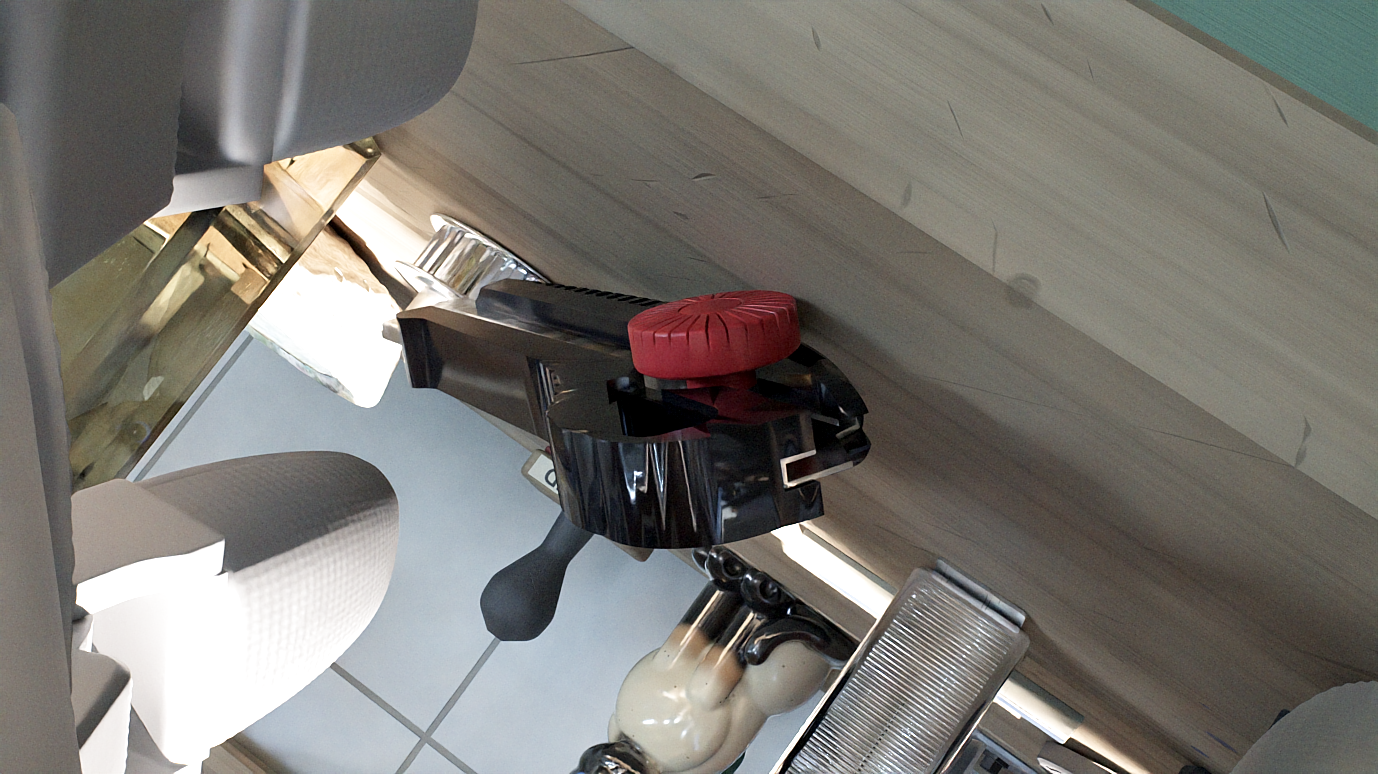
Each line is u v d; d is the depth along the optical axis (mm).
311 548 150
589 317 263
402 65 135
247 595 143
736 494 184
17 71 85
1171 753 345
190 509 145
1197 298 154
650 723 564
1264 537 177
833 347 226
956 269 165
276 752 773
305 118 127
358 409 813
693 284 248
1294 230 155
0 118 62
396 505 167
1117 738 373
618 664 769
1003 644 311
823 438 202
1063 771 433
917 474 263
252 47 121
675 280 253
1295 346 152
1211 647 236
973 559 296
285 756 772
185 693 143
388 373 493
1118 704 331
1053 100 161
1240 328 153
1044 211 158
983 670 310
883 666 311
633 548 664
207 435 816
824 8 165
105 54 92
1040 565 263
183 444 816
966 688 308
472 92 232
